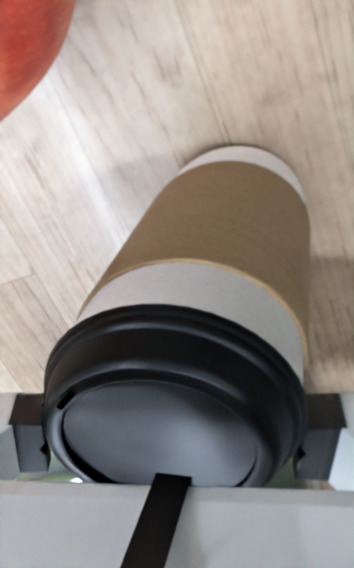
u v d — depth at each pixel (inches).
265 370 6.19
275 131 8.39
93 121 9.01
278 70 7.92
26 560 5.66
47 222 10.37
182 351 6.07
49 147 9.47
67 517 5.94
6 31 6.51
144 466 7.35
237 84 8.15
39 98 9.02
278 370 6.23
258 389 6.15
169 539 5.35
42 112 9.14
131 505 5.95
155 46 8.13
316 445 7.07
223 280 6.58
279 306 6.75
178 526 5.72
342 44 7.56
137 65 8.34
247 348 6.12
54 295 11.38
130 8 7.93
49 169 9.71
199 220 7.24
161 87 8.44
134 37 8.13
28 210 10.32
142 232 7.63
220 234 7.02
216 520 5.71
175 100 8.49
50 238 10.57
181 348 6.08
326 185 8.67
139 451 7.18
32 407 7.72
